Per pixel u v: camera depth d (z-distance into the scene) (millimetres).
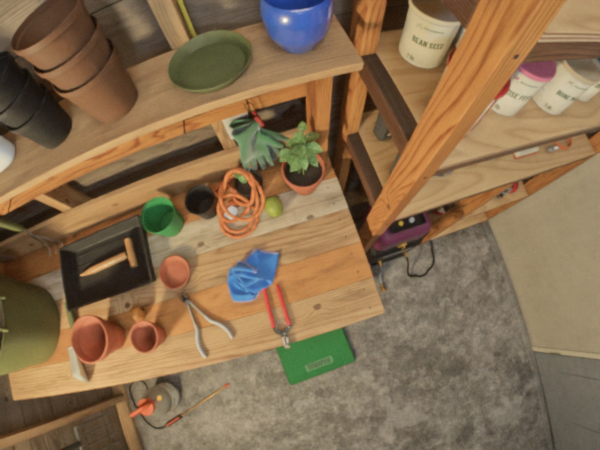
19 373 869
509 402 1509
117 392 1608
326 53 469
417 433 1512
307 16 375
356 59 463
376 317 1697
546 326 1424
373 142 875
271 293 911
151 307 916
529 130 517
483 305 1672
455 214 1259
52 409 1108
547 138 514
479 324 1646
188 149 960
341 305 892
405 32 519
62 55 296
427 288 1720
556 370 1362
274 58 471
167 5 404
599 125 523
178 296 922
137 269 946
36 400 1035
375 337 1670
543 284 1401
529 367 1552
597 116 523
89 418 1323
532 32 204
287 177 893
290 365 1623
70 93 353
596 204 950
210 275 933
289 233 954
